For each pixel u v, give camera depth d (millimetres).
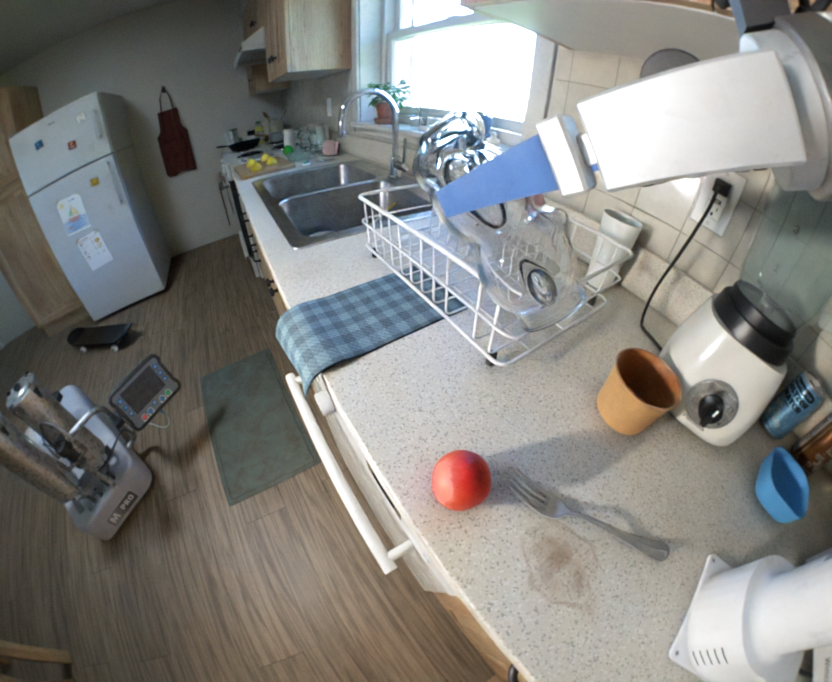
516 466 294
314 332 417
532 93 533
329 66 1038
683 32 151
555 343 429
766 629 70
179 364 1517
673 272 451
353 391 359
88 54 862
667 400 298
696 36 143
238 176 1190
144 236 1737
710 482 255
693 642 125
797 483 195
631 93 65
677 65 58
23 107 619
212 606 706
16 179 822
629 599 183
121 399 841
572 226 614
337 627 733
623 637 157
